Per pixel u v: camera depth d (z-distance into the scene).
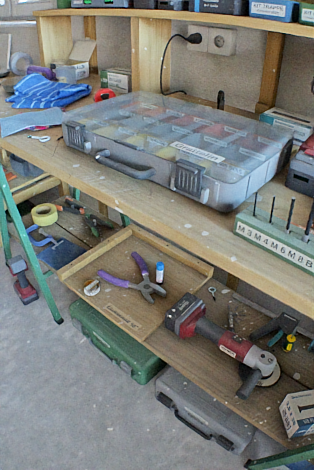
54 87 1.105
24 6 1.696
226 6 0.758
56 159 0.731
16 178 1.878
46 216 1.531
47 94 1.055
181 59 1.138
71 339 1.370
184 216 0.563
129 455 1.008
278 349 1.046
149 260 1.357
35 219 1.541
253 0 0.713
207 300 1.214
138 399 1.169
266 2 0.697
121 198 0.605
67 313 1.477
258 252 0.494
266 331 1.078
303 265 0.456
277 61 0.892
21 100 1.048
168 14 0.849
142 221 0.583
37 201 2.185
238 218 0.505
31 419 1.091
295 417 0.784
